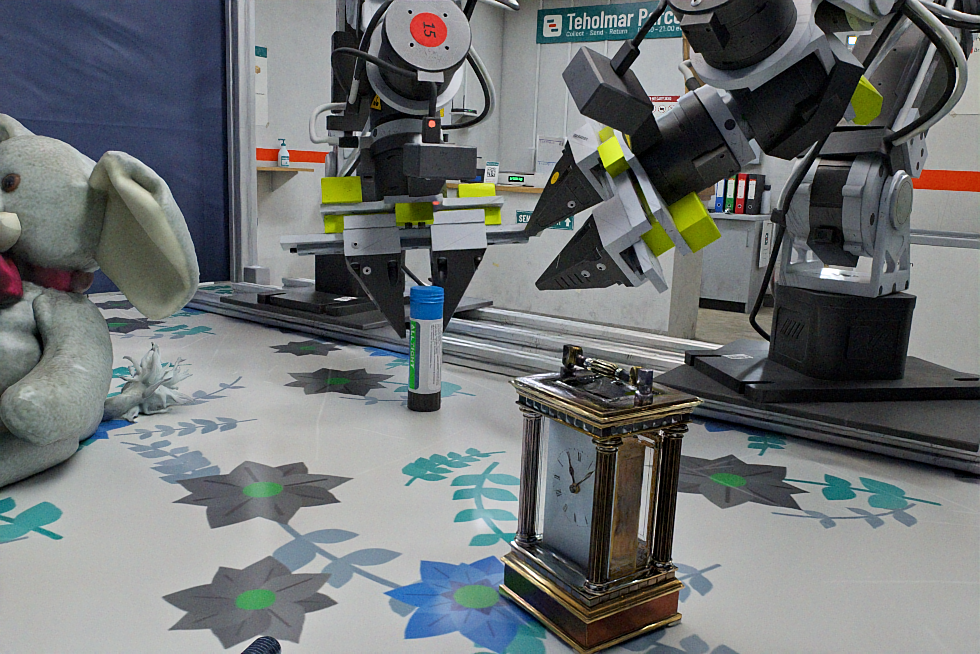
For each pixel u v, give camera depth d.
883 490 0.491
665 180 0.512
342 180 0.606
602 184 0.558
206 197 1.182
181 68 1.114
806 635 0.330
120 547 0.379
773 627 0.335
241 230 1.184
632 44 0.465
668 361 0.729
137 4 1.044
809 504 0.465
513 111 7.677
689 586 0.366
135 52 1.053
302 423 0.572
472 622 0.330
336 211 0.606
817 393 0.585
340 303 0.858
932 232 3.198
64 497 0.432
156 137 1.093
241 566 0.367
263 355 0.767
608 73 0.466
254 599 0.340
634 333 0.845
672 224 0.483
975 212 3.204
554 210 0.589
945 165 3.237
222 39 1.159
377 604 0.340
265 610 0.332
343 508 0.434
